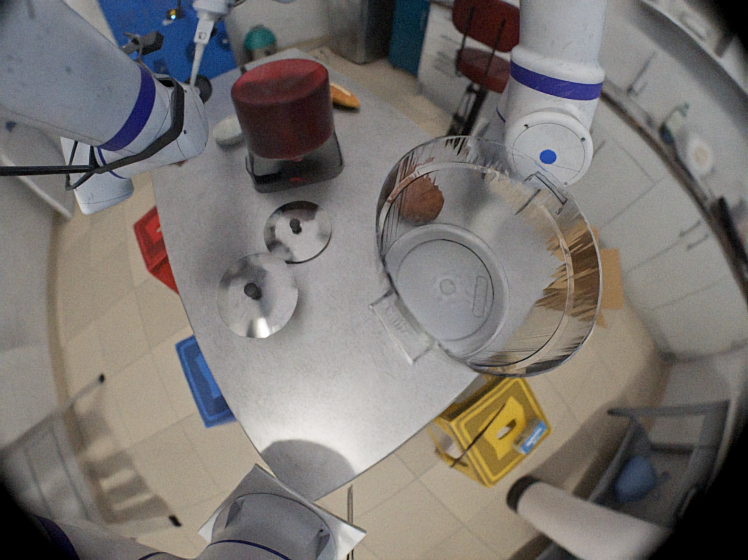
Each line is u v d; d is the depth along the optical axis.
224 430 0.821
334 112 0.660
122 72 0.127
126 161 0.212
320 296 0.420
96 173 0.209
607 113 0.793
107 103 0.125
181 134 0.234
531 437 0.451
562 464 0.697
